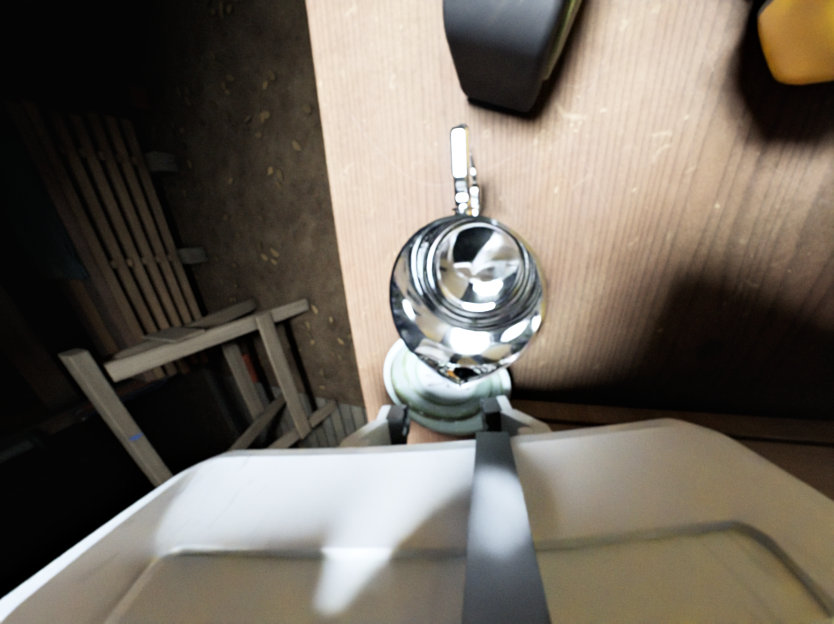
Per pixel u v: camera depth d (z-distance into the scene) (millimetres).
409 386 192
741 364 132
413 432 229
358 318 198
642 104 106
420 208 153
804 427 114
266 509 62
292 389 1162
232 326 921
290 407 1149
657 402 154
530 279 139
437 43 119
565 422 143
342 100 142
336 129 149
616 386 158
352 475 73
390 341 197
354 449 86
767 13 73
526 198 135
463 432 179
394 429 120
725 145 102
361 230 170
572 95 112
